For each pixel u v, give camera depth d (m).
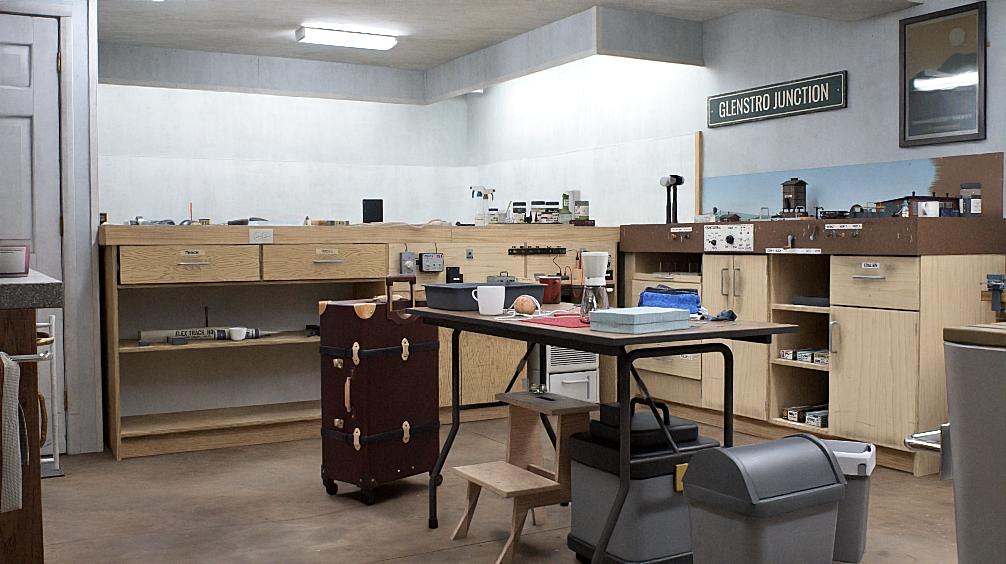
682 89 5.974
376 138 8.104
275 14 5.542
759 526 2.082
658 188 6.171
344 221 4.746
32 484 1.439
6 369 1.359
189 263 4.290
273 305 5.008
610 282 5.515
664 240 5.187
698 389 5.023
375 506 3.491
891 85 4.618
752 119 5.423
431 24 5.840
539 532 3.171
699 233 4.938
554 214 5.804
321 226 4.650
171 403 4.764
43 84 4.243
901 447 3.902
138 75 6.358
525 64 6.094
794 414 4.472
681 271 5.646
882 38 4.655
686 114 5.947
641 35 5.561
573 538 2.827
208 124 7.409
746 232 4.631
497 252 5.140
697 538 2.231
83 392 4.365
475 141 8.397
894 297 3.919
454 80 6.973
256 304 4.964
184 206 7.317
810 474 2.190
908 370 3.866
